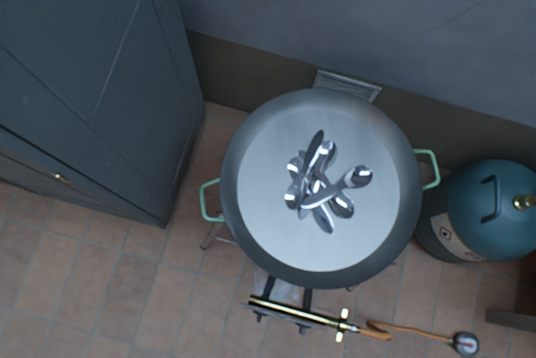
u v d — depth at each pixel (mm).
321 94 932
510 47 916
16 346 1488
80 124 690
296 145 934
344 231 900
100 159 805
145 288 1553
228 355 1521
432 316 1590
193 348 1519
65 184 812
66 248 1567
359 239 898
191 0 1074
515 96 1088
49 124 602
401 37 985
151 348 1512
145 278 1560
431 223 1434
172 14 970
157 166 1196
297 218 900
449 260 1530
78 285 1542
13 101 512
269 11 1029
